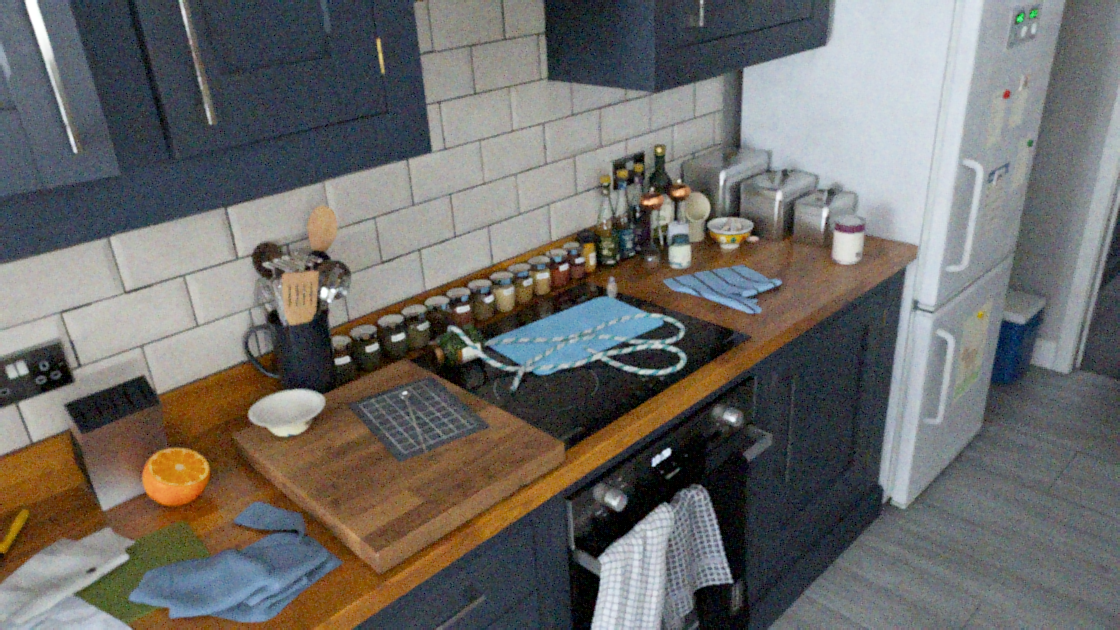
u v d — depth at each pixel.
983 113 2.210
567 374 1.753
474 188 1.964
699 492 1.701
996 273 2.652
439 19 1.772
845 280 2.124
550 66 2.016
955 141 2.160
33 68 0.986
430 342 1.773
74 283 1.413
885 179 2.323
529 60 1.975
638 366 1.768
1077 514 2.662
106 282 1.447
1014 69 2.276
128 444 1.427
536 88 2.013
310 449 1.474
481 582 1.420
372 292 1.837
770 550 2.223
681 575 1.712
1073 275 3.296
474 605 1.367
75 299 1.421
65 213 1.081
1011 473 2.861
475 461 1.413
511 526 1.436
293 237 1.670
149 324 1.518
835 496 2.444
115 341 1.485
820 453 2.307
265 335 1.684
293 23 1.223
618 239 2.271
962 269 2.297
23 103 0.990
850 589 2.416
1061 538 2.567
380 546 1.233
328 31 1.258
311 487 1.373
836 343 2.167
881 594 2.394
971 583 2.417
